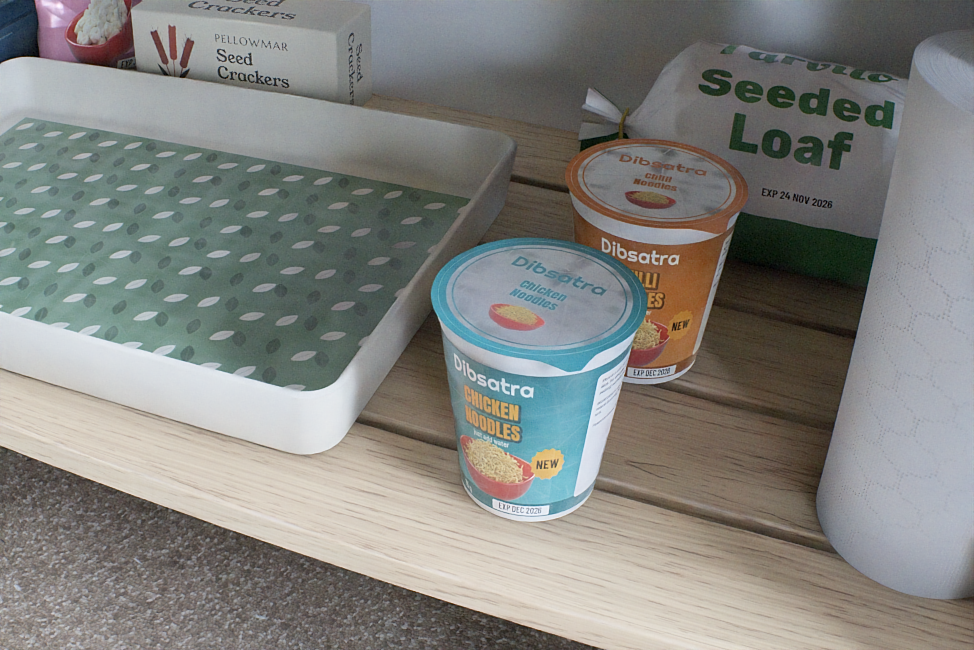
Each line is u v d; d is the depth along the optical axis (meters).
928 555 0.525
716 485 0.601
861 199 0.694
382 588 0.833
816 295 0.737
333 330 0.689
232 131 0.864
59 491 0.898
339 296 0.716
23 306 0.702
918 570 0.531
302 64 0.875
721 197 0.616
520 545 0.567
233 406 0.602
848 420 0.541
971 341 0.462
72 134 0.879
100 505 0.888
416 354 0.682
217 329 0.688
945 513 0.509
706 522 0.580
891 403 0.505
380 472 0.605
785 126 0.695
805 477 0.606
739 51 0.735
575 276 0.555
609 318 0.529
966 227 0.442
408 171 0.831
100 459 0.607
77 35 0.918
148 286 0.721
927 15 0.798
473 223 0.737
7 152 0.858
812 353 0.689
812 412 0.647
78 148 0.861
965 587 0.533
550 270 0.558
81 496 0.895
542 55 0.932
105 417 0.632
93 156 0.851
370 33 0.910
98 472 0.612
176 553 0.853
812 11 0.831
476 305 0.535
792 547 0.567
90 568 0.837
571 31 0.912
